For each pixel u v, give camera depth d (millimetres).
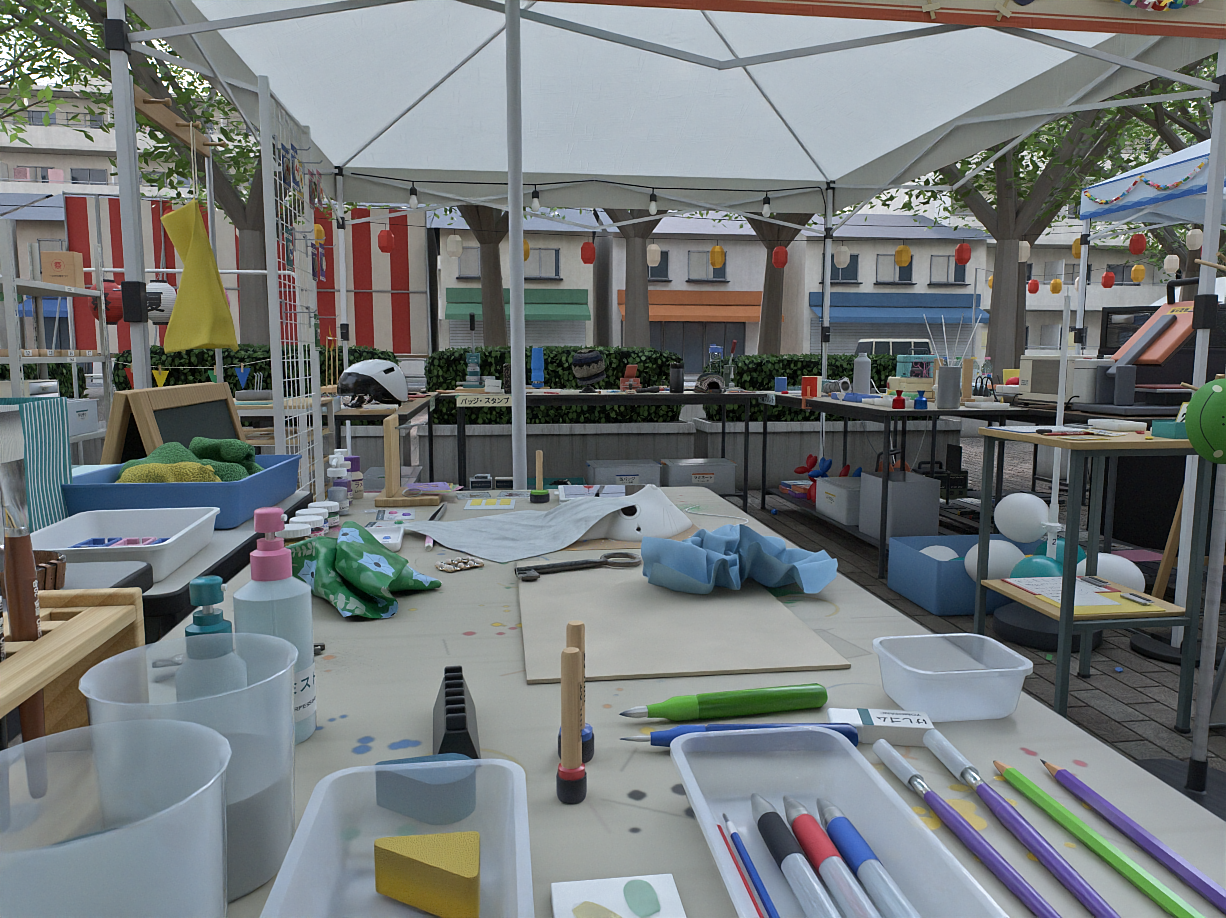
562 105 4544
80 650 382
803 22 3656
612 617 696
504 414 5587
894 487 3561
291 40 3163
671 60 4311
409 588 769
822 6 2239
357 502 1253
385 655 618
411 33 3519
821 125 4628
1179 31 2377
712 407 5865
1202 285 2512
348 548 722
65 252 4418
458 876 318
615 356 5644
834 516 4127
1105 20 2345
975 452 8072
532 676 569
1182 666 2079
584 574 832
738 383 5772
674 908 328
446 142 4804
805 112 4558
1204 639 1760
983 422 9521
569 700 410
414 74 4059
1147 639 2699
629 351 5652
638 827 394
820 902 327
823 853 348
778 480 5818
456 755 421
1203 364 2530
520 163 1453
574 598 750
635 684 564
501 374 5550
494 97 4485
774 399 4701
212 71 2741
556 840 383
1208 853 374
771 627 672
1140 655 2626
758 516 4867
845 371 5859
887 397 3634
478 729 496
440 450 5493
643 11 4032
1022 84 3421
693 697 508
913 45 3459
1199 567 2036
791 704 517
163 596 773
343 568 714
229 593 777
